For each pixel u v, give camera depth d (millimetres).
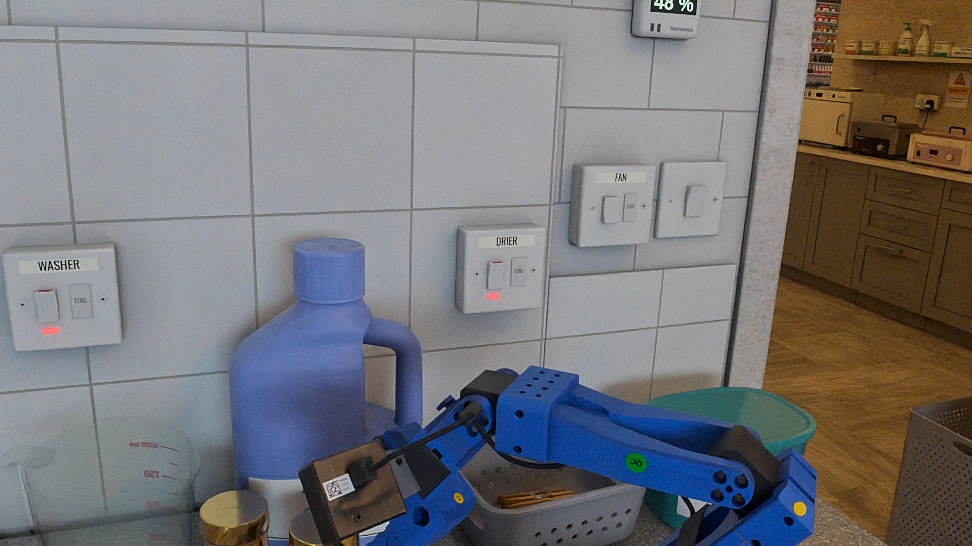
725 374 962
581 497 668
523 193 788
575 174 804
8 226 625
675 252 886
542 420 390
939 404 1989
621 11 782
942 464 1857
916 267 4115
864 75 5010
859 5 5003
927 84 4571
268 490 612
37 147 618
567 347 857
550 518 667
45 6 601
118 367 688
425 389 807
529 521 657
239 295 711
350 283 603
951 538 1842
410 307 776
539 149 781
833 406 3168
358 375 604
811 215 4806
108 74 623
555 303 836
